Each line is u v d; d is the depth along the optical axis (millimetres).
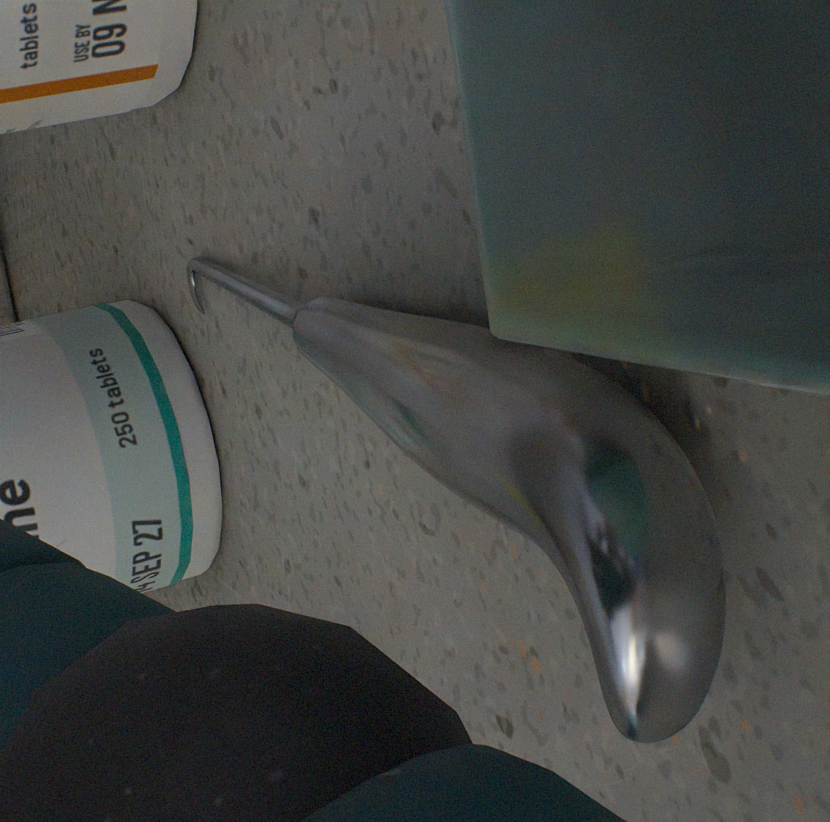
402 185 256
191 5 306
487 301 166
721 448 201
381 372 234
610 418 197
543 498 194
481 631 267
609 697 195
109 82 309
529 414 200
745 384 194
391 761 63
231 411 341
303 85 278
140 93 318
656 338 143
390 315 248
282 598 340
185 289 348
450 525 268
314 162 281
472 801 59
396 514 284
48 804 62
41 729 64
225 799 60
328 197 279
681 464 196
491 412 205
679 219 136
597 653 193
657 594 190
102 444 339
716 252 133
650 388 211
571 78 145
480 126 160
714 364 137
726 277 133
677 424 208
